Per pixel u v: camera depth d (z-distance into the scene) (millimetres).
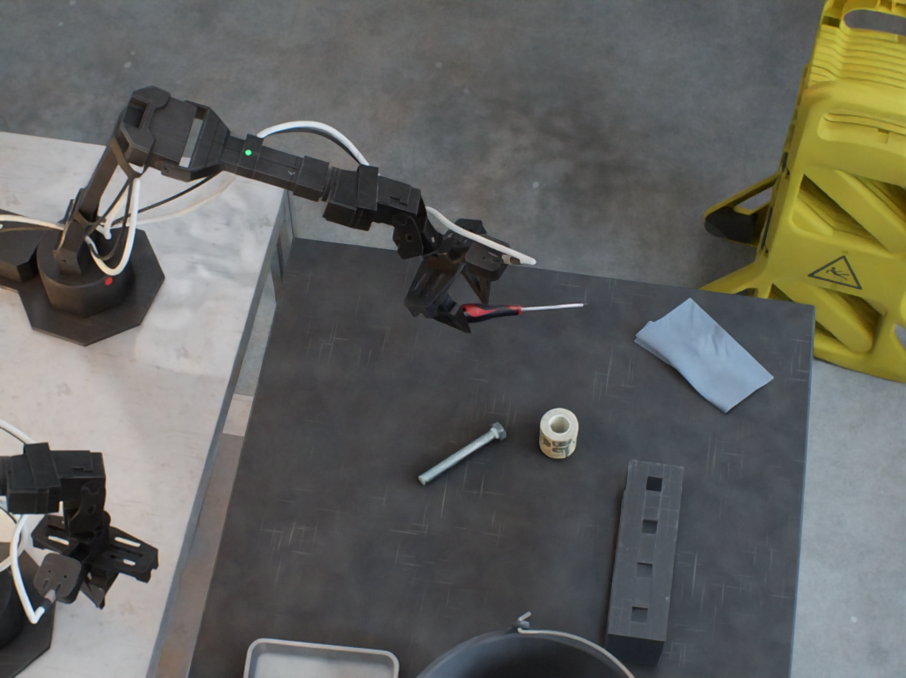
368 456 2323
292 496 2293
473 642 1905
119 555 2001
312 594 2221
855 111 2767
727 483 2300
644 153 3676
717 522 2271
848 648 3106
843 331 3313
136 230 2527
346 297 2450
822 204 3086
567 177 3643
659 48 3825
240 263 2507
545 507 2283
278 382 2381
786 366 2391
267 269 2553
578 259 3538
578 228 3577
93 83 3781
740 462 2316
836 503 3256
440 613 2208
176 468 2339
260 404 2363
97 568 2015
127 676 2186
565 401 2364
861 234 3083
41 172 2593
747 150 3680
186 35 3849
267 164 2161
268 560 2246
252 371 3407
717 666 2168
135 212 2163
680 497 2196
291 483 2302
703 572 2235
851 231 3086
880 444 3319
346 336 2418
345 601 2216
